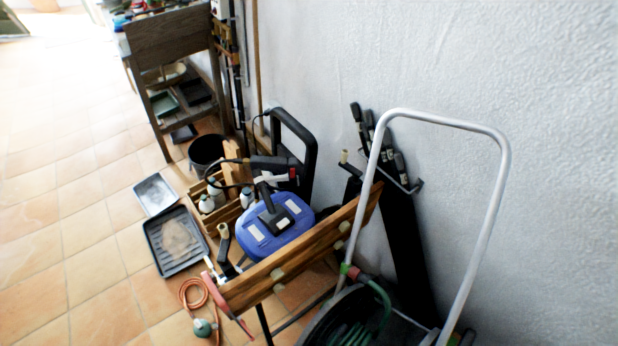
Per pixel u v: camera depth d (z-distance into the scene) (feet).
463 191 2.320
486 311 2.601
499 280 2.319
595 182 1.427
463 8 1.651
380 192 2.980
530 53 1.439
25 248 4.403
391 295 3.622
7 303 3.812
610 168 1.353
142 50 4.242
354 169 2.796
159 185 5.713
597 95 1.271
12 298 3.856
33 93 8.021
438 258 2.933
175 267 4.493
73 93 8.113
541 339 2.173
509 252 2.115
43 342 3.489
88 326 3.640
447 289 3.011
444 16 1.789
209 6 4.559
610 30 1.161
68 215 4.949
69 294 3.926
